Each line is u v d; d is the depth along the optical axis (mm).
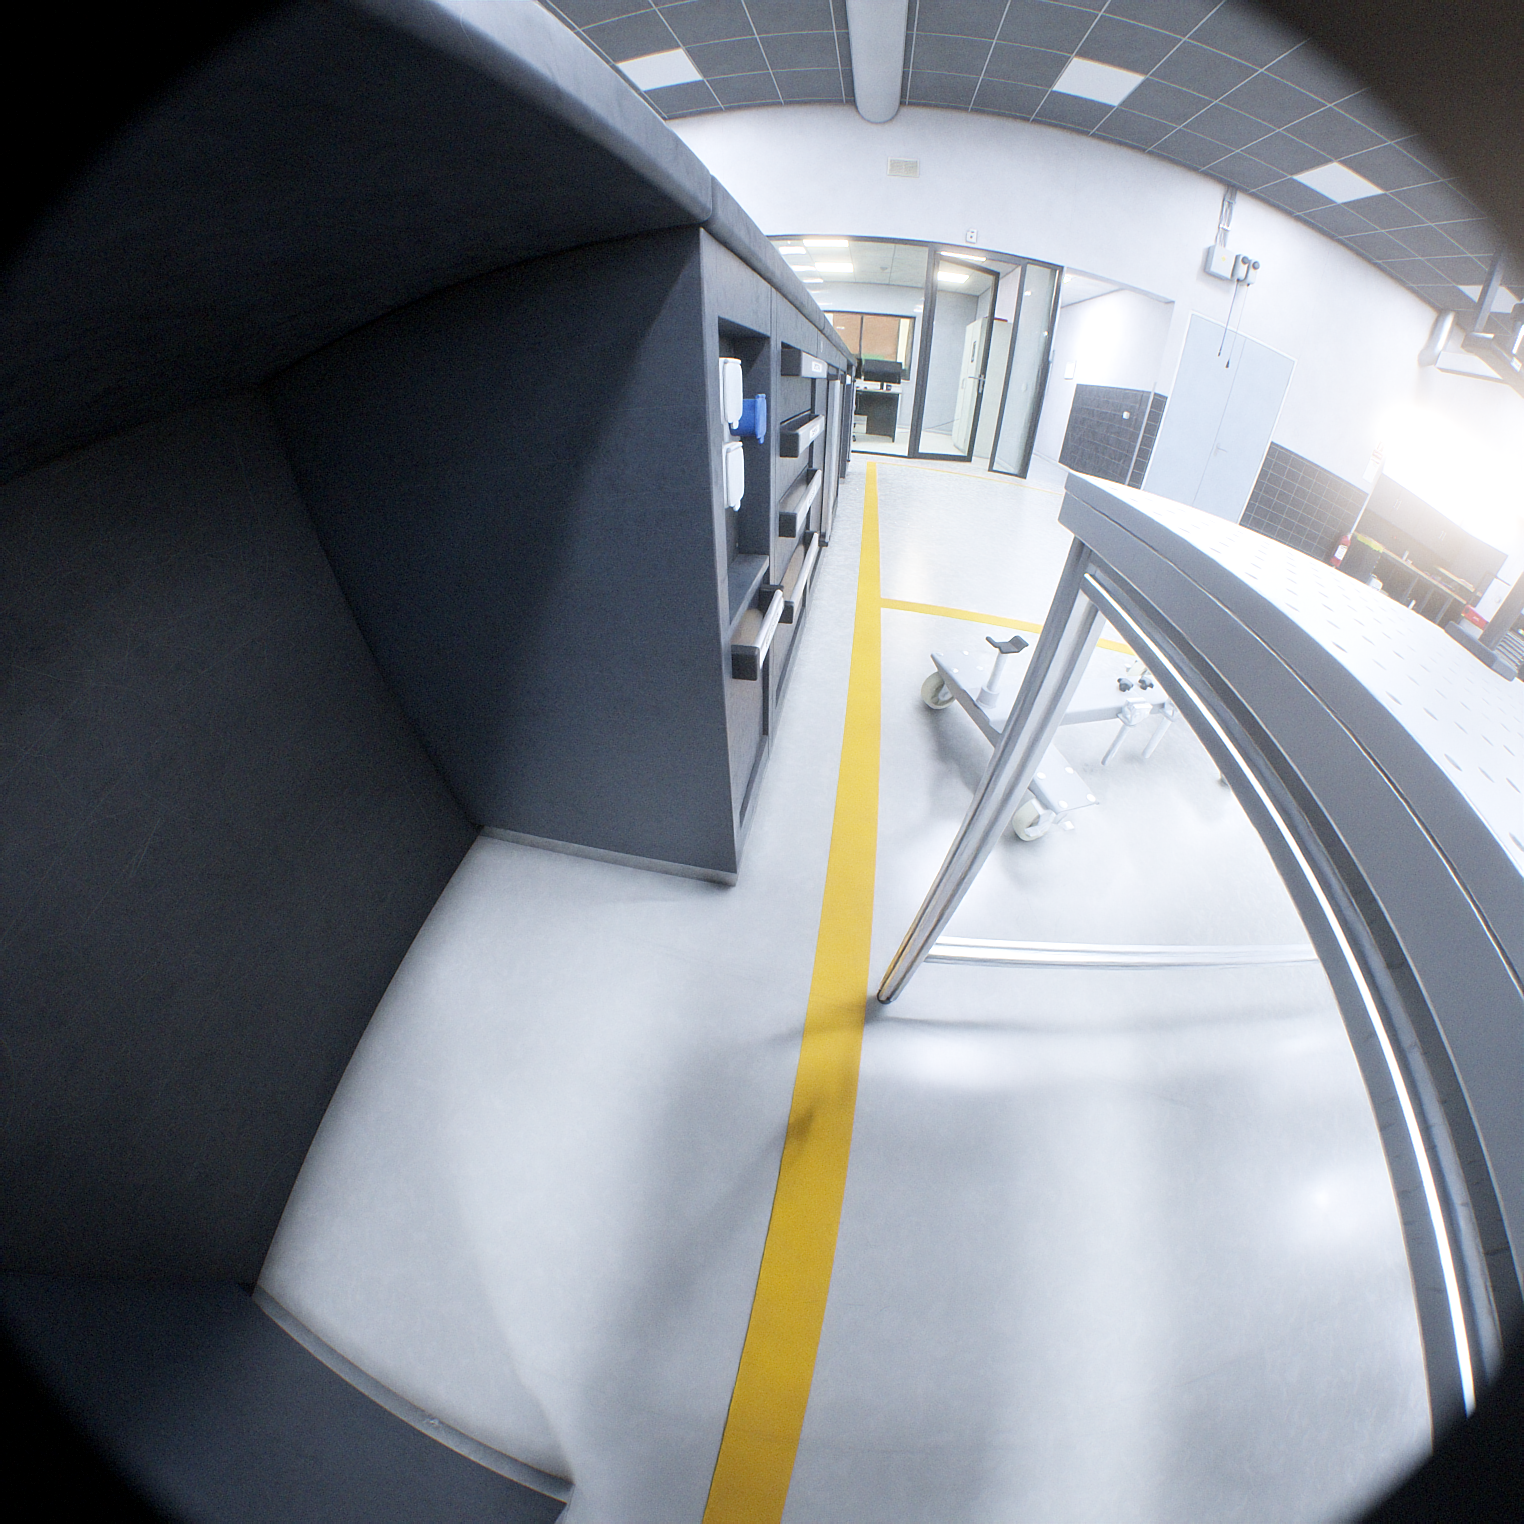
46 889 200
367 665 656
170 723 345
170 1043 333
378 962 740
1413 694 71
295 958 558
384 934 756
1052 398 5940
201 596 353
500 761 798
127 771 296
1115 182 1902
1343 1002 73
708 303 297
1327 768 83
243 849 468
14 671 153
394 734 743
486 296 285
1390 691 69
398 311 287
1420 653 104
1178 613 150
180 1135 315
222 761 426
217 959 421
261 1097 461
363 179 82
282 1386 200
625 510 445
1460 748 54
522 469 421
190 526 311
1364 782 71
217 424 293
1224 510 3888
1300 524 3530
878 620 1714
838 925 881
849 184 2617
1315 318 1917
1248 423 3084
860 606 1795
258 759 483
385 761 731
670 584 502
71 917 226
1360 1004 67
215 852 424
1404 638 114
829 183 2639
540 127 89
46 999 185
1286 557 172
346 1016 657
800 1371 397
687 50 1291
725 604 537
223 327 145
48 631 181
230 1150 386
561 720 692
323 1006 608
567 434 390
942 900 514
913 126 2041
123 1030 272
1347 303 1605
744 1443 325
